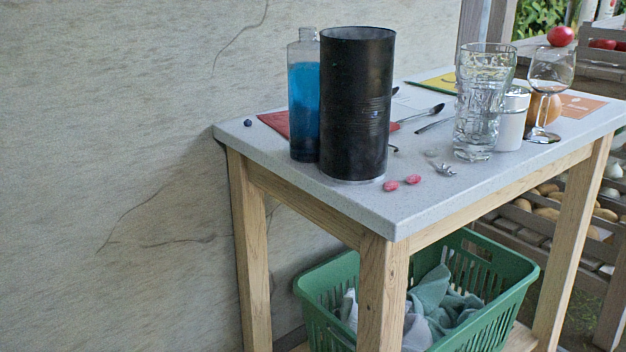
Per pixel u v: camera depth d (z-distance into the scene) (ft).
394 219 1.967
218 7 2.800
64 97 2.449
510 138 2.536
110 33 2.485
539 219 5.459
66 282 2.776
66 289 2.789
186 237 3.184
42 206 2.557
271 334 3.702
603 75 4.249
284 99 3.314
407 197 2.132
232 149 3.021
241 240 3.284
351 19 3.453
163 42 2.668
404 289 2.324
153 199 2.943
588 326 5.314
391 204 2.077
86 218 2.724
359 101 2.071
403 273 2.271
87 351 3.007
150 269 3.093
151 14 2.580
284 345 4.177
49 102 2.414
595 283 4.926
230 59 2.957
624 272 4.635
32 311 2.710
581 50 4.435
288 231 3.759
